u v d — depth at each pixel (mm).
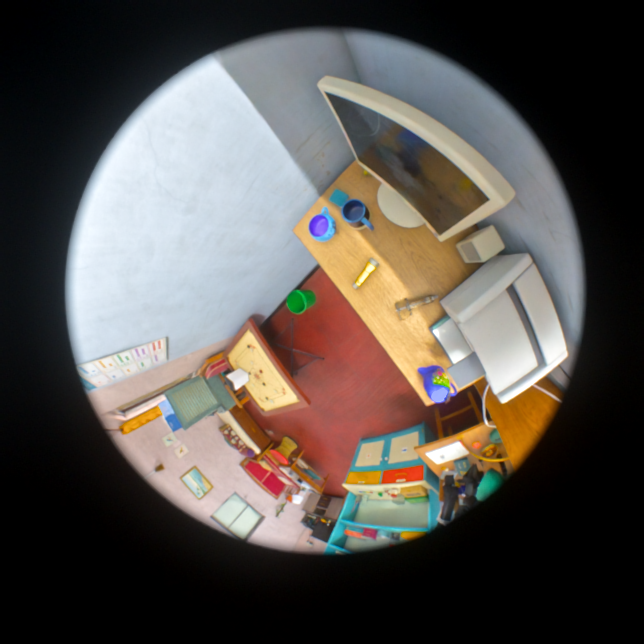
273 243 724
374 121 178
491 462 358
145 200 207
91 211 115
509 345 258
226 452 2165
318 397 1731
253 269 787
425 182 223
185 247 393
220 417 2585
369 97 139
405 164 228
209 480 1526
